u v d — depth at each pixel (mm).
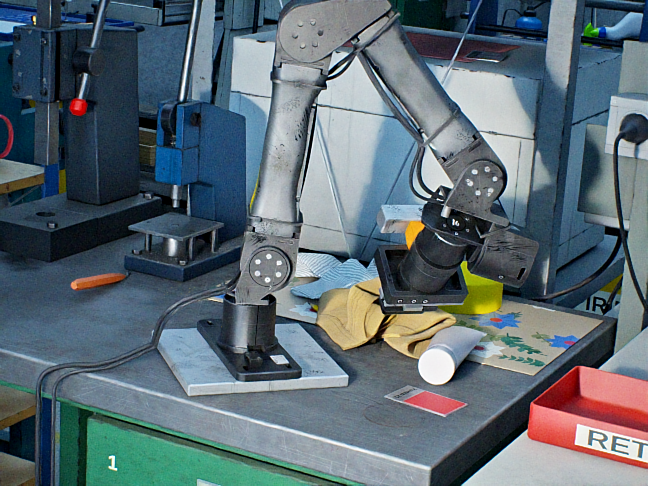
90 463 1731
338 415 1584
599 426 1508
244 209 2169
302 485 1591
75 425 2377
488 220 1650
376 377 1704
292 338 1774
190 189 2104
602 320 1958
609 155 1956
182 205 5345
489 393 1677
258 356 1650
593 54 2334
